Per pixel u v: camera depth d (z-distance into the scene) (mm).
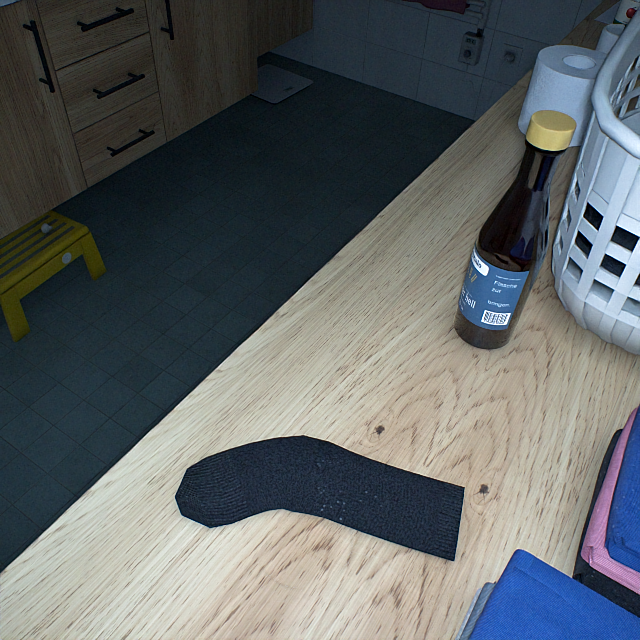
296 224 2204
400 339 607
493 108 954
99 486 484
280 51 3177
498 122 924
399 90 2916
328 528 468
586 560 429
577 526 477
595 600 360
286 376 569
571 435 536
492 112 945
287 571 444
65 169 1694
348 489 484
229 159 2485
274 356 585
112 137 1784
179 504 469
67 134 1649
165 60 1826
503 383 573
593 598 360
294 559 450
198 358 1751
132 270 1999
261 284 1979
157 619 418
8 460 1502
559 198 790
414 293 654
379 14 2747
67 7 1490
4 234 1620
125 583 434
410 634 418
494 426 539
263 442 513
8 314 1696
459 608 431
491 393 565
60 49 1523
